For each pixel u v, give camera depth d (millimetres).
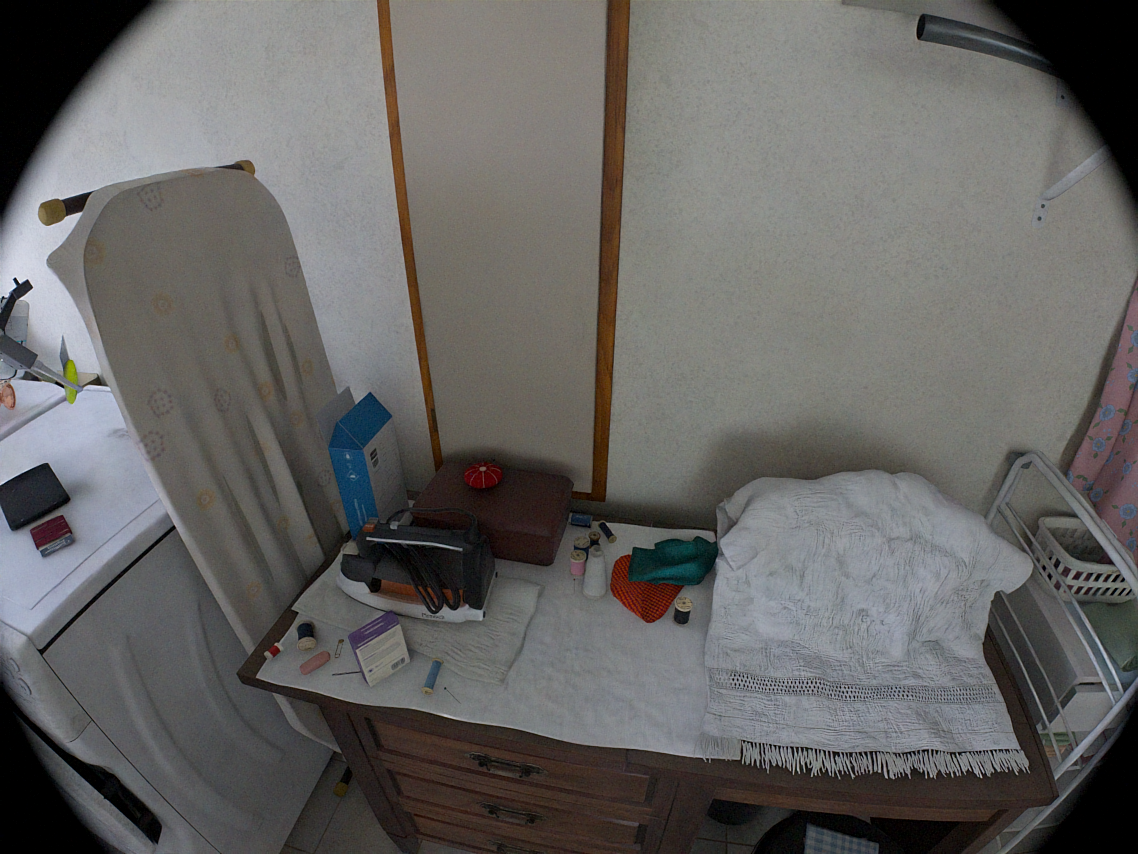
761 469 1164
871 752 719
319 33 863
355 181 999
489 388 1147
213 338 838
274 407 990
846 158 827
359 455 978
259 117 961
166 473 762
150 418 729
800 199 875
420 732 833
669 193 913
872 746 720
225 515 881
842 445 1097
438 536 885
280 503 1029
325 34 863
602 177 895
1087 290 836
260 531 971
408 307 1121
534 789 863
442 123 886
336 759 1421
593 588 960
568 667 851
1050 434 988
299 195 1033
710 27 768
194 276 787
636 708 789
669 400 1119
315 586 980
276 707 1159
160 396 746
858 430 1073
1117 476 883
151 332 720
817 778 692
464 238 987
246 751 1059
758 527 814
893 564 787
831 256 913
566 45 791
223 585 879
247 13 856
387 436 1062
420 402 1243
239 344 895
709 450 1164
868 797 671
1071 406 949
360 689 806
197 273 793
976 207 818
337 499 1203
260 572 972
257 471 961
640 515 1294
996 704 760
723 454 1162
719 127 843
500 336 1078
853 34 731
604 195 918
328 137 962
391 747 884
